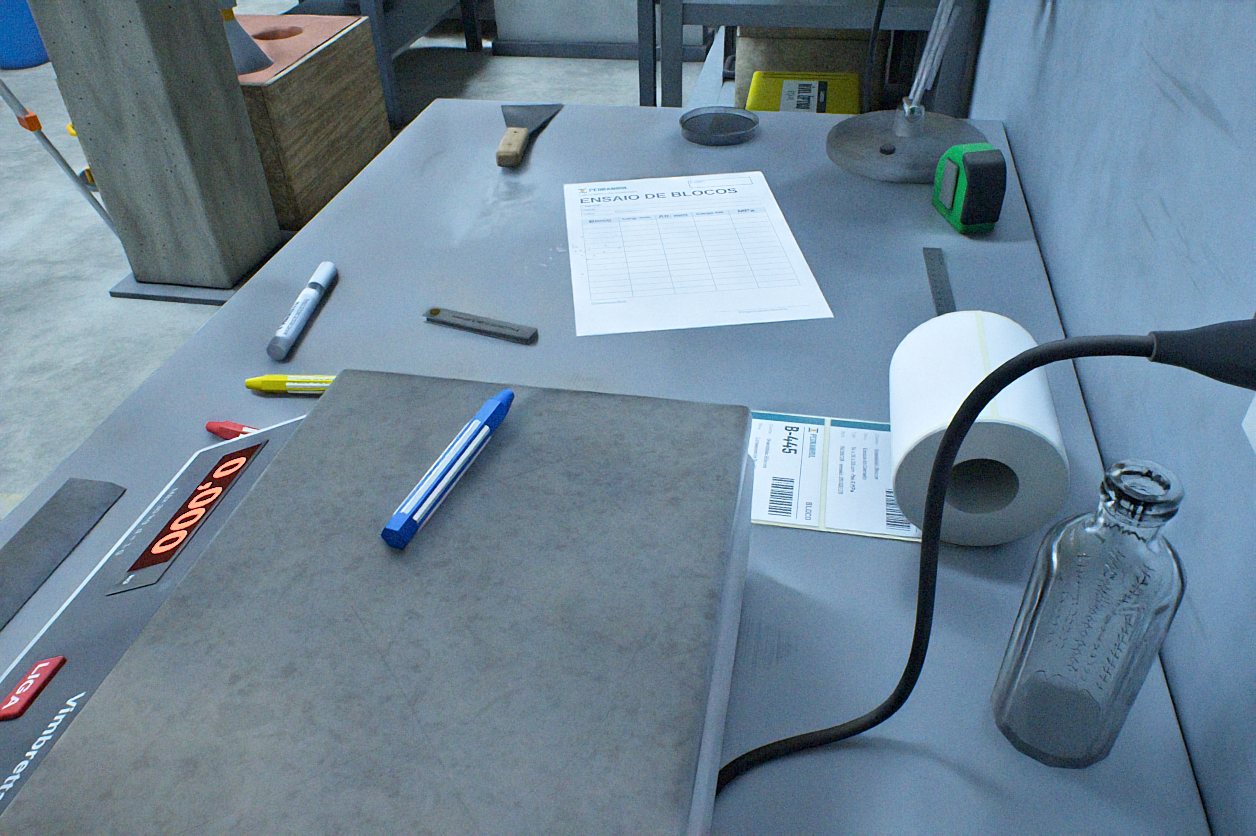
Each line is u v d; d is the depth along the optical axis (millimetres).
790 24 1405
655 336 767
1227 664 440
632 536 425
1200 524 483
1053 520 587
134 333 2486
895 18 1371
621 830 316
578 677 366
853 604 539
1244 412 447
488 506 444
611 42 4173
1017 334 589
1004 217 914
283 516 443
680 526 429
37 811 329
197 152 2405
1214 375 302
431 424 495
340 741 347
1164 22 609
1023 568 556
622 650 375
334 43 2993
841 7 1377
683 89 3841
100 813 327
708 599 394
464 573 411
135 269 2630
